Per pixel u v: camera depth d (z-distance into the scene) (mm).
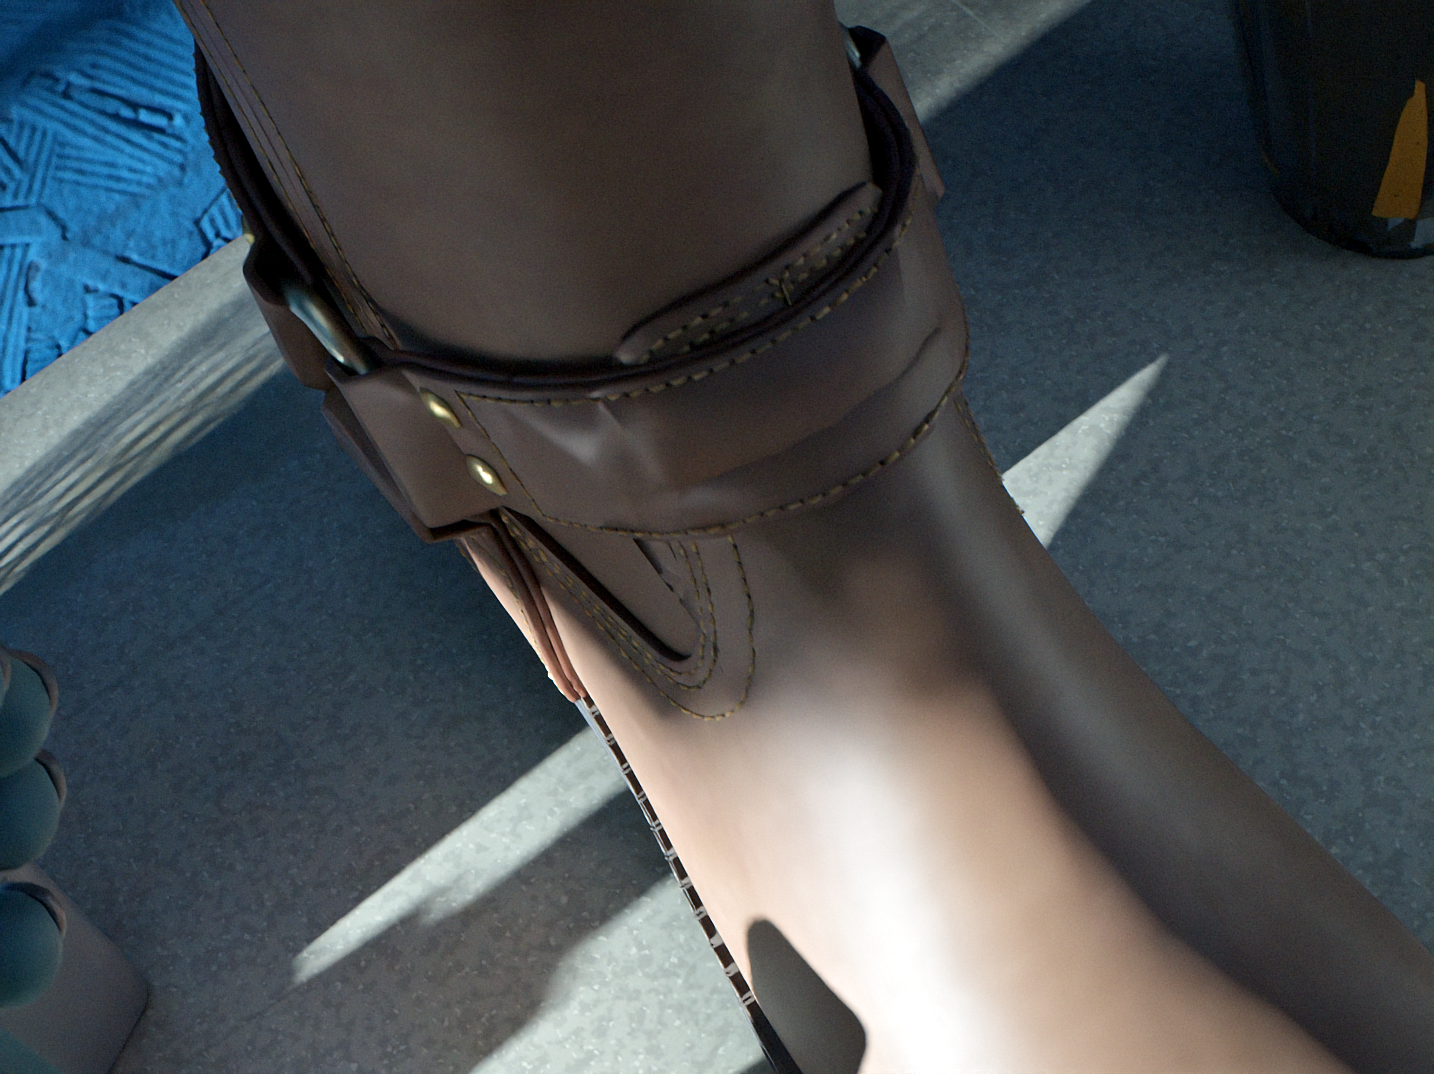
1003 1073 334
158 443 511
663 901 432
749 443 294
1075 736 324
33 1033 421
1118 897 327
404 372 316
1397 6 368
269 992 447
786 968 361
